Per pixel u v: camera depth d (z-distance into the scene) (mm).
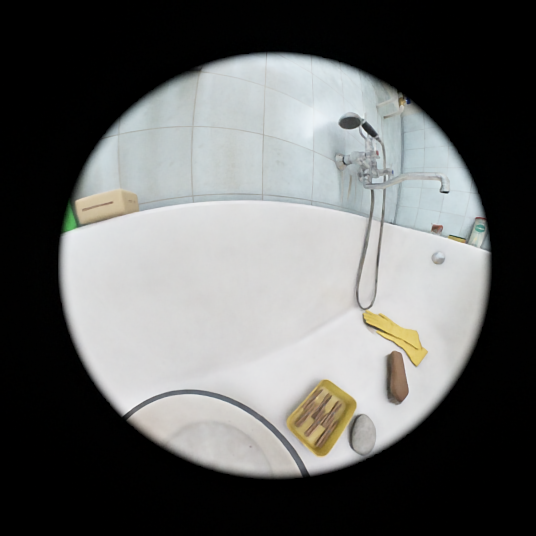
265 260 233
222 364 255
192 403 127
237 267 213
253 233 204
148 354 162
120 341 125
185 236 155
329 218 271
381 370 227
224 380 233
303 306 334
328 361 292
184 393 128
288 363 294
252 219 195
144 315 151
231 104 125
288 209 218
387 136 325
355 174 334
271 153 209
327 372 260
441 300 296
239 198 228
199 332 216
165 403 105
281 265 254
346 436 105
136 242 119
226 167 189
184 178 164
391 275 523
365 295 516
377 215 509
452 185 253
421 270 402
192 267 175
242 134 167
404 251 470
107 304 107
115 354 116
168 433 78
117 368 113
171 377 188
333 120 213
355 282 447
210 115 124
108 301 108
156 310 161
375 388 187
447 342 194
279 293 279
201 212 156
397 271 507
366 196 408
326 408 171
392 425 91
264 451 88
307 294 326
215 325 229
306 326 367
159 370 175
